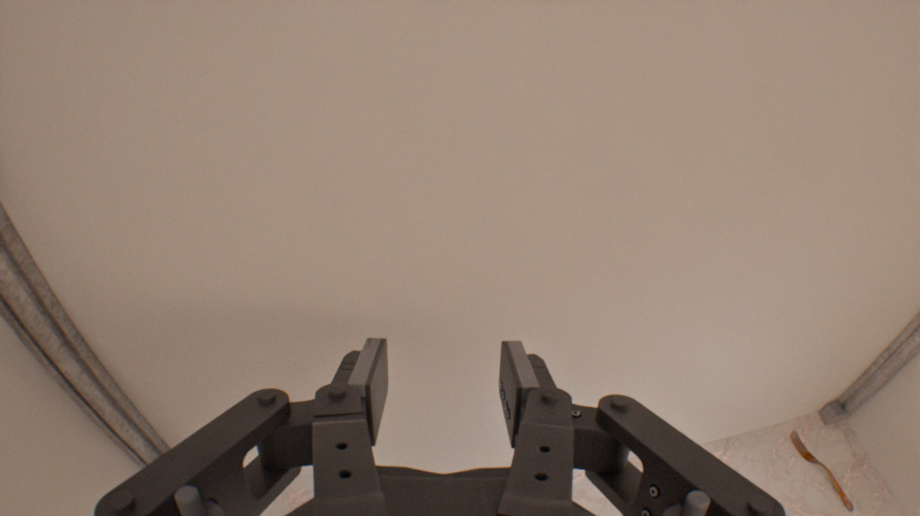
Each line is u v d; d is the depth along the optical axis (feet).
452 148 0.840
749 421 2.023
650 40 0.726
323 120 0.768
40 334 0.864
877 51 0.732
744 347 1.470
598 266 1.087
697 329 1.333
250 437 0.279
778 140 0.889
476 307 1.131
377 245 0.969
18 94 0.584
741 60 0.755
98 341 1.080
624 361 1.385
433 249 0.994
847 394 2.115
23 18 0.501
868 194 1.038
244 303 1.038
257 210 0.871
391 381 1.306
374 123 0.787
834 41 0.721
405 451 1.636
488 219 0.958
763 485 1.852
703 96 0.807
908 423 1.710
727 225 1.049
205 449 0.249
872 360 1.921
